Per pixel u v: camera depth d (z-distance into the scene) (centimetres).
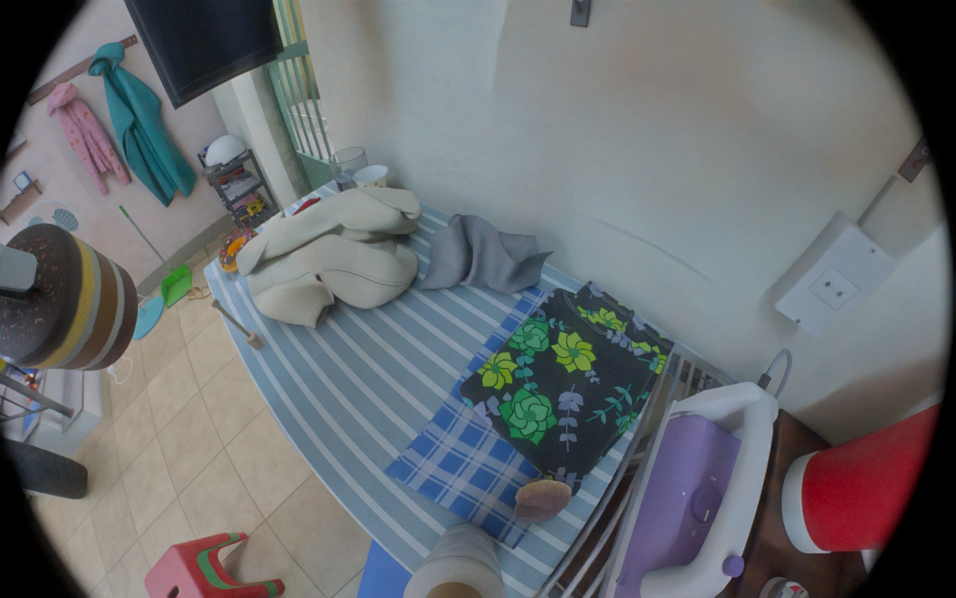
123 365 110.8
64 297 6.1
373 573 68.8
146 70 80.3
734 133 17.5
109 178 93.4
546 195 38.3
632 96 22.3
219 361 119.2
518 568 20.1
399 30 32.0
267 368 33.2
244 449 93.5
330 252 33.6
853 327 15.5
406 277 38.2
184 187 136.1
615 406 28.8
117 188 101.2
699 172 22.5
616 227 34.0
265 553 68.2
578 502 23.8
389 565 71.2
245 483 84.5
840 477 12.3
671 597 11.8
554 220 40.3
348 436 28.5
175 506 70.6
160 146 107.4
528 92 29.3
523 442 26.5
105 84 60.6
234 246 46.0
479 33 26.7
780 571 13.3
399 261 37.3
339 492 24.5
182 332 129.5
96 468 67.3
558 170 34.4
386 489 25.1
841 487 11.6
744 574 15.0
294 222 38.7
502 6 22.6
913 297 8.5
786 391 26.1
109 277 9.8
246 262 38.7
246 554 66.2
